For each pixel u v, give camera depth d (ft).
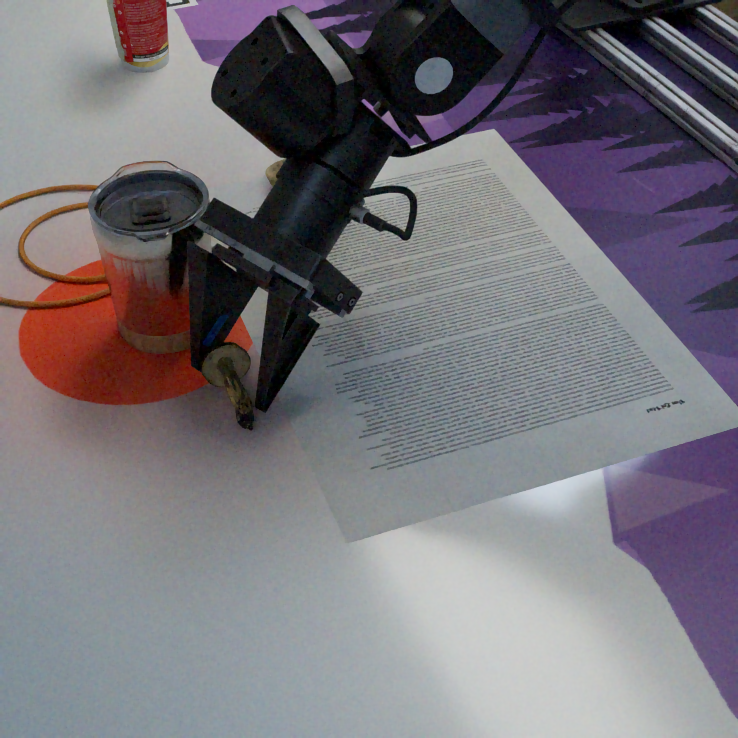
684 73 3.944
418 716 2.164
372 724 2.152
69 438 2.700
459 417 2.739
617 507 2.533
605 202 3.382
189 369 2.870
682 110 3.647
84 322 3.005
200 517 2.522
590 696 2.191
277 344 2.589
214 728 2.148
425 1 2.572
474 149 3.595
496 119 3.727
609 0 4.135
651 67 3.836
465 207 3.367
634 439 2.681
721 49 4.071
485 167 3.520
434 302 3.051
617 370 2.853
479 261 3.178
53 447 2.679
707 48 4.076
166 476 2.611
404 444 2.676
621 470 2.613
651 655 2.255
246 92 2.434
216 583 2.392
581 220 3.317
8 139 3.668
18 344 2.944
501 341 2.936
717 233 3.268
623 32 4.167
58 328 2.989
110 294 2.880
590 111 3.761
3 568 2.423
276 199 2.614
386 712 2.170
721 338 2.939
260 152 3.594
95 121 3.741
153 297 2.783
